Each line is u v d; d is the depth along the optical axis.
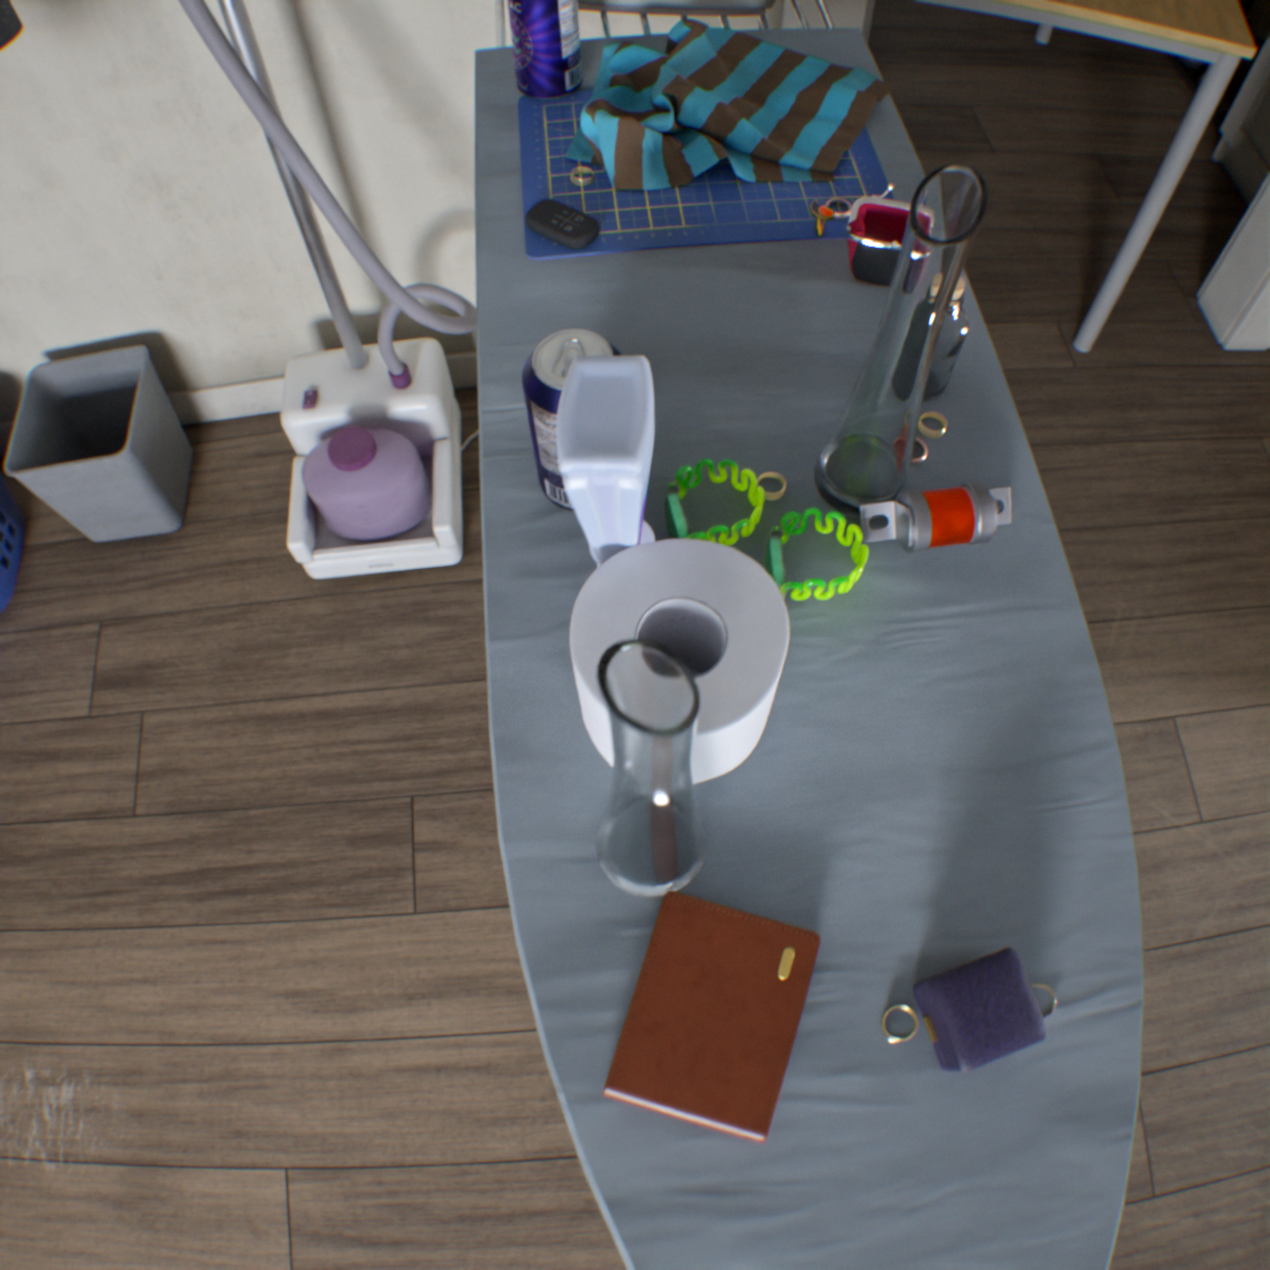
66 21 1.013
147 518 1.630
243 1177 1.261
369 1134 1.287
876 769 0.563
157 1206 1.242
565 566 0.622
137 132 1.194
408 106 1.233
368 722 1.535
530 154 0.782
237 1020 1.353
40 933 1.406
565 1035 0.509
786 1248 0.461
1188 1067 1.276
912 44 2.229
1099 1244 0.451
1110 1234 0.452
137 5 1.017
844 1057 0.499
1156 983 1.329
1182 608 1.572
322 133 1.254
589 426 0.471
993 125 2.089
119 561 1.672
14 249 1.337
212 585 1.644
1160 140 2.081
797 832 0.550
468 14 1.111
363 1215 1.241
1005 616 0.599
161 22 1.046
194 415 1.766
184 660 1.589
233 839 1.464
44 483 1.478
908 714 0.576
